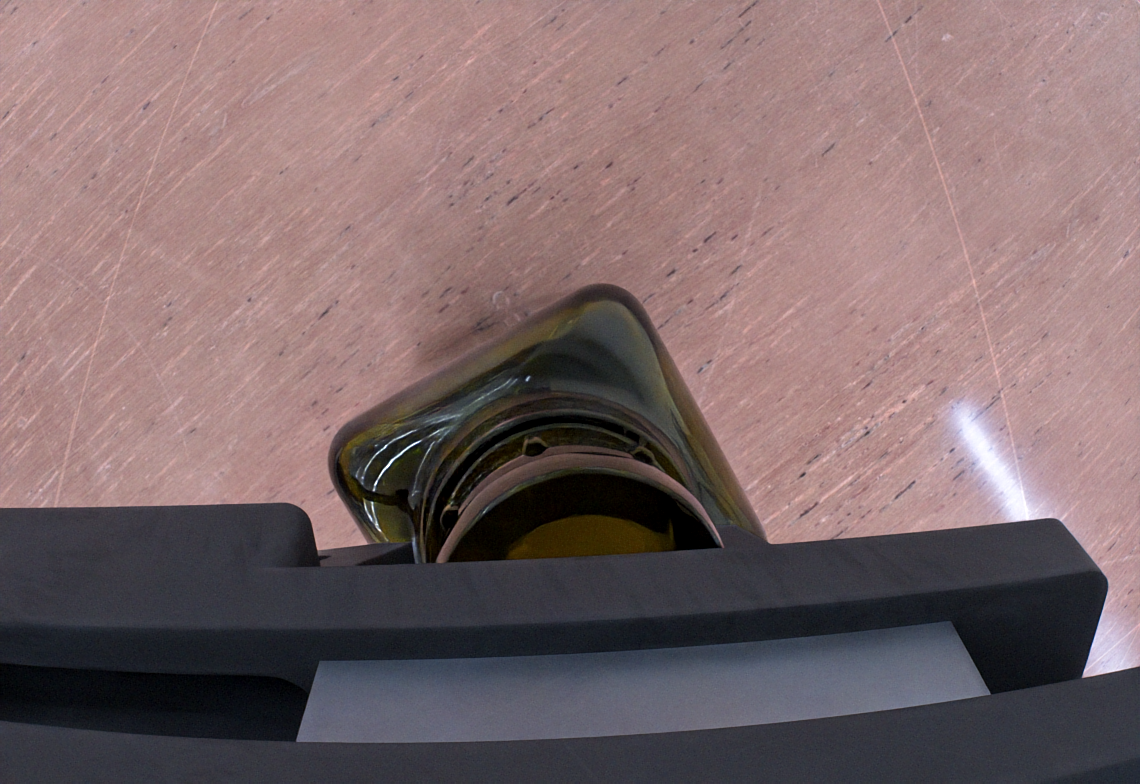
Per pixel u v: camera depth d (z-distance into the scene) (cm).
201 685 6.2
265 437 27.6
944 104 28.5
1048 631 5.8
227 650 5.7
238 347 27.3
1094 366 29.7
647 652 5.7
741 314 28.5
